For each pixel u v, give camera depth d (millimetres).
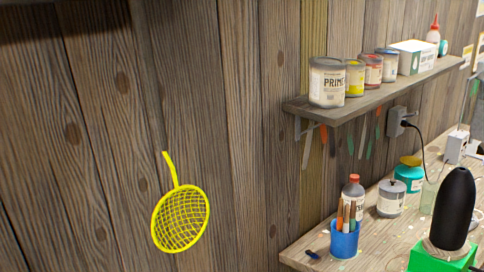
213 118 1216
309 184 1746
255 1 1198
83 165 953
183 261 1306
